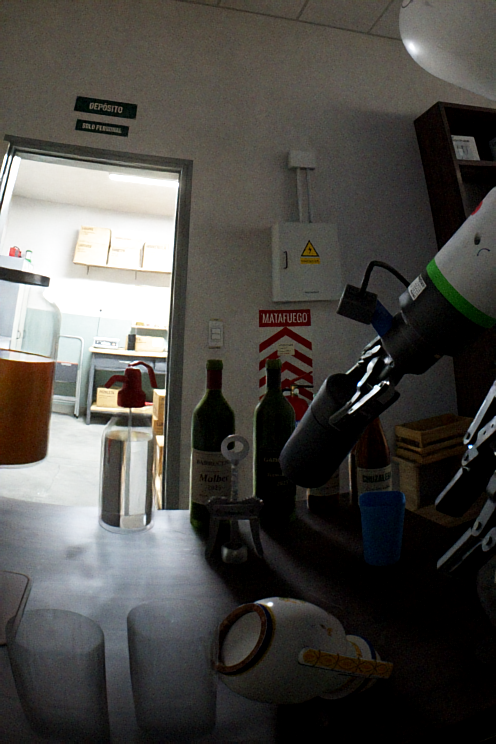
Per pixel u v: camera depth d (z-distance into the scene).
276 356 1.806
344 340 1.915
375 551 0.336
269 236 2.159
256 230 2.162
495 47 0.179
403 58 3.175
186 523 0.481
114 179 4.440
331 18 3.075
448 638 0.156
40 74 2.356
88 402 3.693
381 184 2.499
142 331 4.745
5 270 0.555
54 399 3.996
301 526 0.469
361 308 0.429
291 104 2.676
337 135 2.627
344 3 2.937
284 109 2.642
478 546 0.122
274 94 2.688
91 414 3.952
